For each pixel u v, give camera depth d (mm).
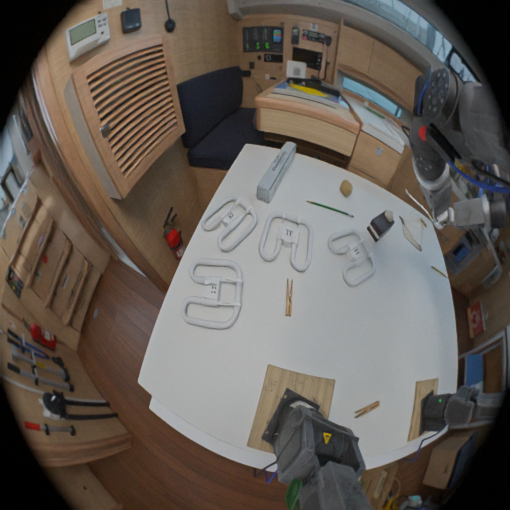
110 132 268
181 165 845
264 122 640
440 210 137
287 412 198
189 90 591
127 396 712
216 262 368
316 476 63
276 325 321
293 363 285
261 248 382
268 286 359
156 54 273
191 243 413
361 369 265
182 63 506
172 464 539
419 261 382
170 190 816
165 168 723
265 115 612
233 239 417
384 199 517
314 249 402
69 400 279
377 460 150
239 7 490
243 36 763
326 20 471
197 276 352
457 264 734
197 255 396
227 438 217
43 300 435
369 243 413
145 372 262
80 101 122
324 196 496
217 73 736
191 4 277
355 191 521
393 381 236
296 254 396
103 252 1152
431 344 248
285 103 541
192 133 751
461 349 592
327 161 913
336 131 548
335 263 383
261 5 463
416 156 109
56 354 426
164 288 931
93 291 1061
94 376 704
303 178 537
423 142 90
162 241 852
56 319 579
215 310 335
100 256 1119
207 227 415
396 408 201
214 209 445
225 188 510
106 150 279
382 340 287
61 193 528
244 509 411
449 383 160
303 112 543
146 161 460
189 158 854
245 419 237
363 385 248
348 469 62
